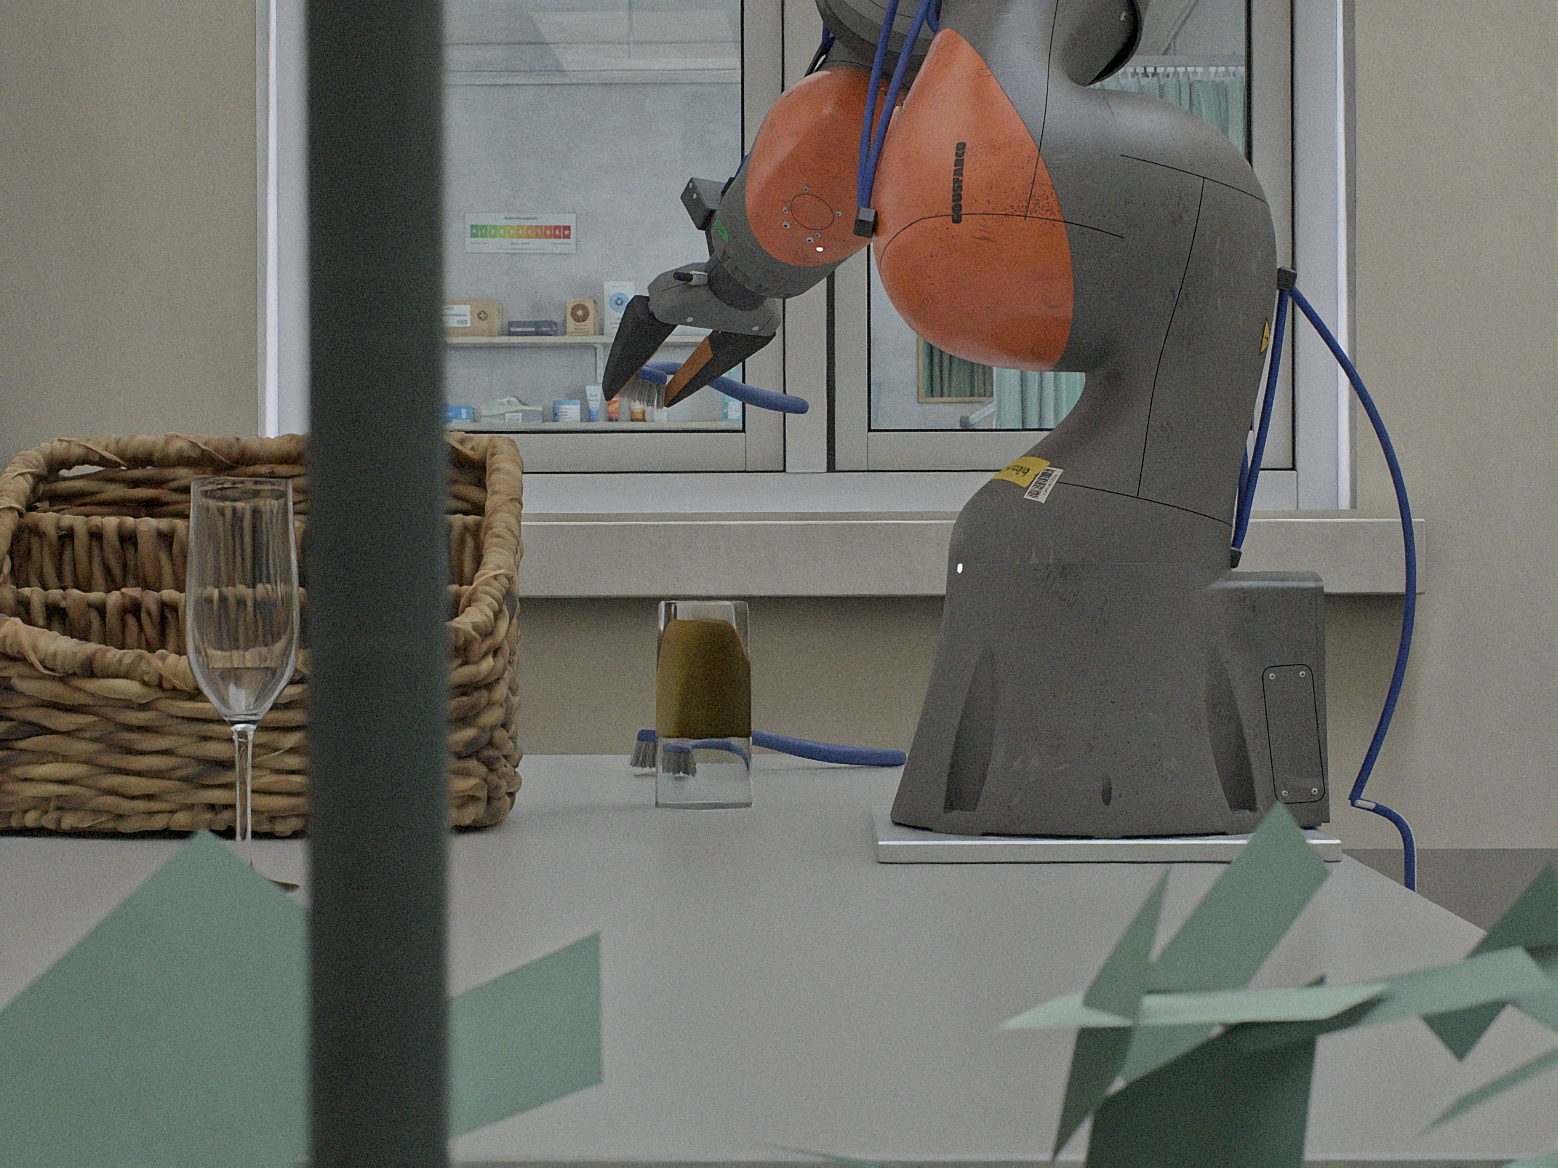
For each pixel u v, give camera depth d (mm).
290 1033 480
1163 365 1836
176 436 2155
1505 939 595
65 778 1944
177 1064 484
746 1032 1132
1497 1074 1033
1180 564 1823
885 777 2485
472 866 1762
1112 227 1808
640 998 1222
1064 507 1820
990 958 1342
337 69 278
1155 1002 553
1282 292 1903
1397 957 1340
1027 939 1409
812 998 1220
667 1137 925
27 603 2005
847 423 3831
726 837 1943
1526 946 607
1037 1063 1059
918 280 1834
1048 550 1816
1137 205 1811
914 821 1842
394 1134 278
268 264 3767
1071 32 1899
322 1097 279
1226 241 1832
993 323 1832
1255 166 3818
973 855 1765
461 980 1277
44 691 1941
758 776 2502
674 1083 1021
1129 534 1812
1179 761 1795
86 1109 485
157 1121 479
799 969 1307
